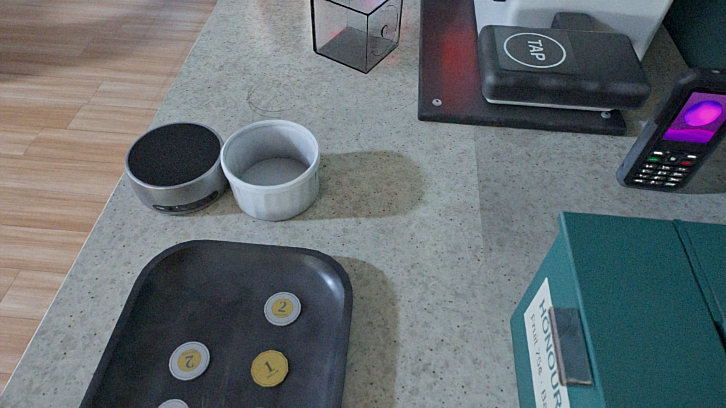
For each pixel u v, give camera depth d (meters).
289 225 0.432
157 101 1.959
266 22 0.644
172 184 0.410
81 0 2.446
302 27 0.638
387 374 0.349
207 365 0.345
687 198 0.462
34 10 2.376
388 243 0.422
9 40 2.209
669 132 0.411
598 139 0.512
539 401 0.294
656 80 0.580
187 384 0.337
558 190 0.465
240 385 0.338
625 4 0.426
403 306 0.383
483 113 0.516
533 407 0.305
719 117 0.393
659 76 0.586
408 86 0.563
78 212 1.593
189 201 0.421
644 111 0.543
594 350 0.228
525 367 0.327
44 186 1.661
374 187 0.462
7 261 1.469
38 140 1.802
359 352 0.359
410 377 0.348
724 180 0.478
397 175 0.473
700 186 0.472
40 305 1.379
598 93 0.364
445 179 0.471
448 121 0.519
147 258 0.407
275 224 0.432
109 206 0.441
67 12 2.371
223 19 0.646
